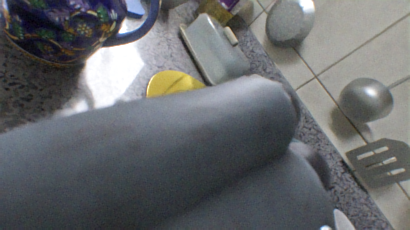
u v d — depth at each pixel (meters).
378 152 0.393
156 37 0.336
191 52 0.380
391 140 0.342
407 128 0.366
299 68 0.460
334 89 0.425
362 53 0.393
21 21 0.146
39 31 0.150
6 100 0.149
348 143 0.420
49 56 0.172
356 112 0.358
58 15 0.140
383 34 0.372
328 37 0.422
